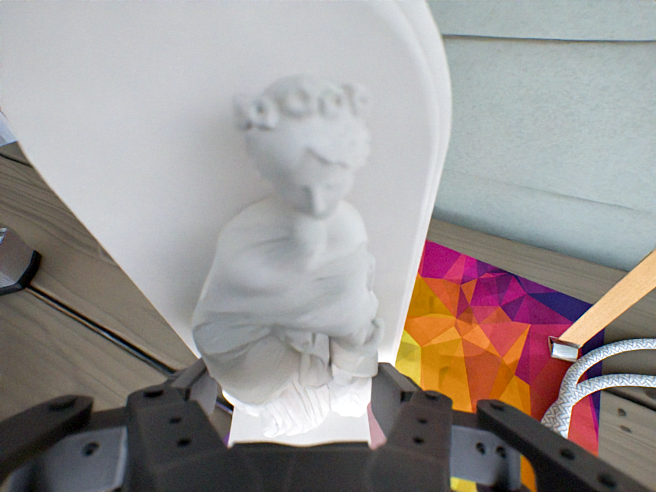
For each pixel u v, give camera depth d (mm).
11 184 362
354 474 59
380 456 51
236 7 54
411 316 222
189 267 103
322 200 54
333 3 55
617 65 195
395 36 59
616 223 255
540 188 258
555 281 241
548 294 231
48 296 257
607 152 223
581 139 225
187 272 104
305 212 57
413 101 68
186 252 97
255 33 57
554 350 197
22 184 361
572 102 215
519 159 252
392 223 95
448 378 191
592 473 65
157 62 60
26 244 290
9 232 252
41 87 62
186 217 87
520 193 274
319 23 57
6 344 219
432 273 249
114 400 189
